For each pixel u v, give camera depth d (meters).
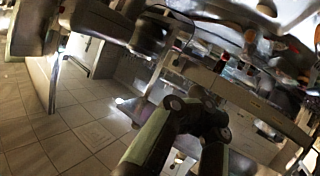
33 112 1.473
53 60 1.410
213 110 0.116
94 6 0.420
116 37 0.634
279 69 0.371
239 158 0.592
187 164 2.169
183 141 0.574
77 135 1.677
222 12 0.384
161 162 0.066
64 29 1.341
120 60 4.545
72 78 3.242
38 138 1.187
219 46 0.657
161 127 0.080
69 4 0.395
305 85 0.319
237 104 0.617
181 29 0.732
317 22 0.100
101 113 2.538
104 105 2.870
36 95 1.828
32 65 1.960
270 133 0.687
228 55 0.797
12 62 2.016
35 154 0.963
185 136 0.626
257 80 1.046
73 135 1.642
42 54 1.622
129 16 0.657
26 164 0.762
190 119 0.105
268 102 0.800
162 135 0.076
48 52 1.485
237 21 0.381
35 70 1.849
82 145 1.576
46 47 1.530
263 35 0.346
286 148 2.334
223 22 0.444
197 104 0.111
